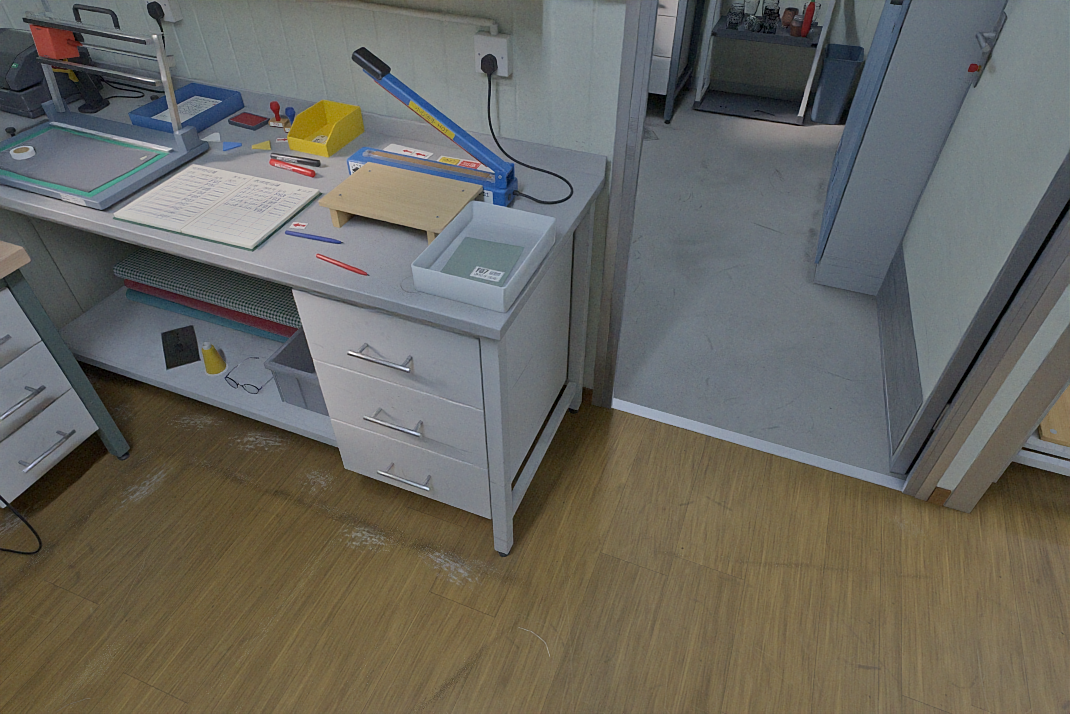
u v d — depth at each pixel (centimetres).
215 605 176.0
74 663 165.5
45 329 176.2
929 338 199.0
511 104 171.0
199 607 175.6
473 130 179.8
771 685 161.8
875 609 175.9
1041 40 168.3
